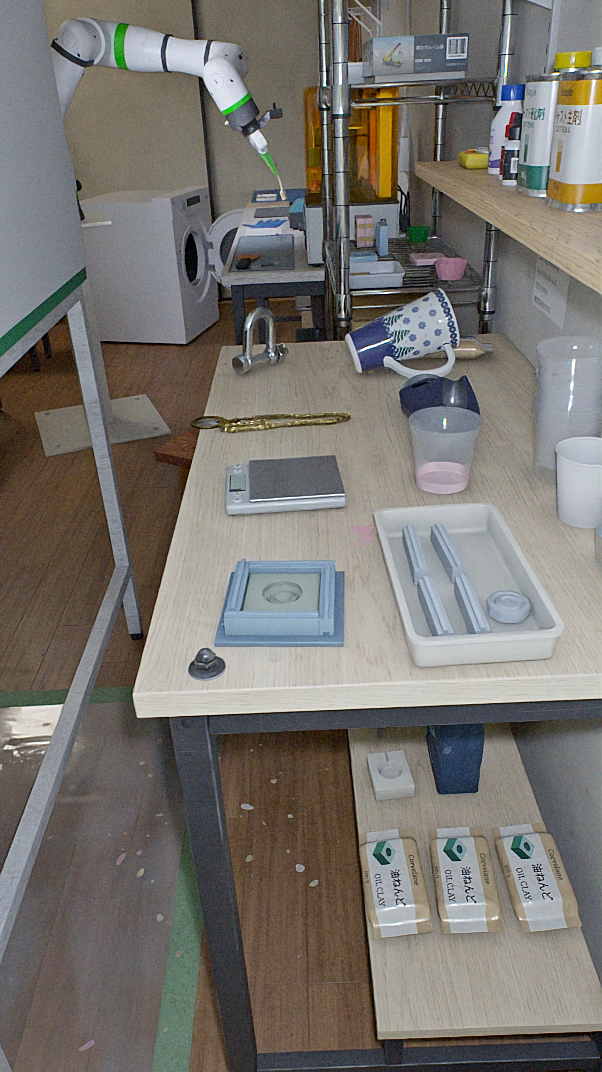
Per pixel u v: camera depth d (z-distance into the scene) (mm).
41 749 1550
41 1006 1108
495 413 1019
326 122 1701
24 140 1136
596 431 816
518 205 729
